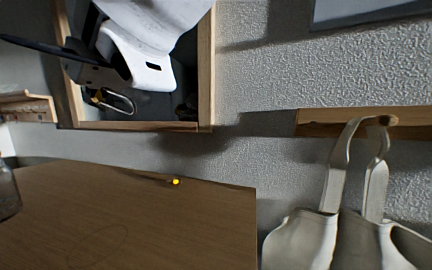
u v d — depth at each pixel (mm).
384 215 272
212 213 235
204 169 382
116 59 133
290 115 291
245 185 353
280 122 299
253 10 276
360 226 234
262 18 274
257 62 292
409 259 223
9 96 506
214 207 251
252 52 291
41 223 209
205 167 380
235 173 355
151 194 294
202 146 371
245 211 241
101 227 202
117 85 216
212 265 150
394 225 228
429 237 256
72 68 165
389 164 255
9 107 628
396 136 231
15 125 675
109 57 136
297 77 274
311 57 261
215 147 359
